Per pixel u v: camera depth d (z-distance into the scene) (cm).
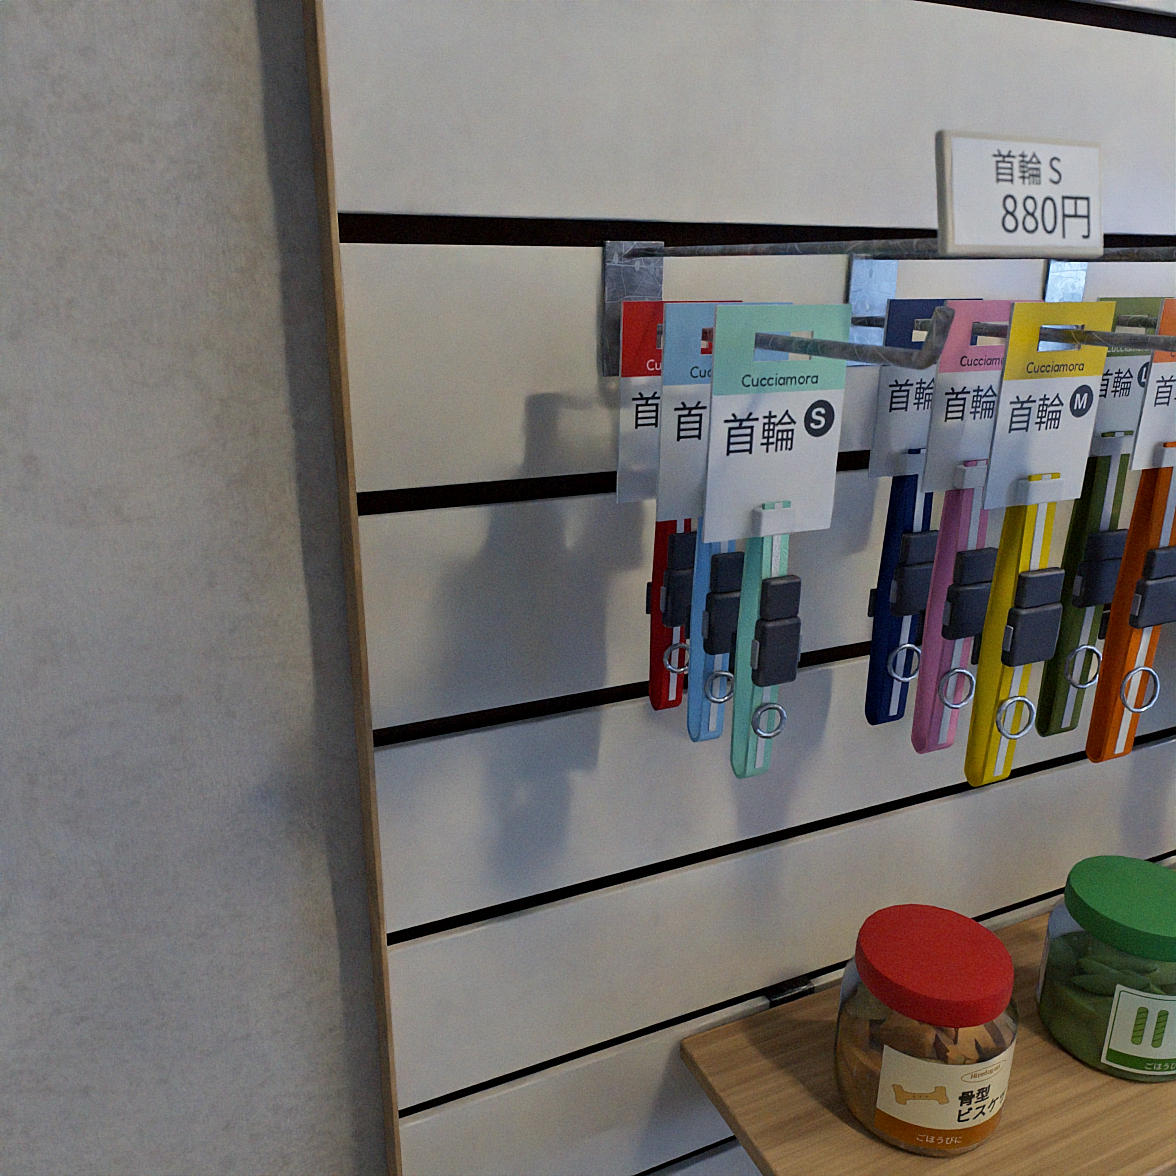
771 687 33.8
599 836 46.6
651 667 40.7
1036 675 56.3
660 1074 52.9
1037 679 56.4
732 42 38.1
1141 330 51.8
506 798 43.8
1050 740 58.5
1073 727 52.1
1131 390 46.7
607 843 46.9
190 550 37.3
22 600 35.4
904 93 41.9
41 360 33.5
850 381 45.0
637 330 35.3
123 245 33.5
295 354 36.8
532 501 40.3
